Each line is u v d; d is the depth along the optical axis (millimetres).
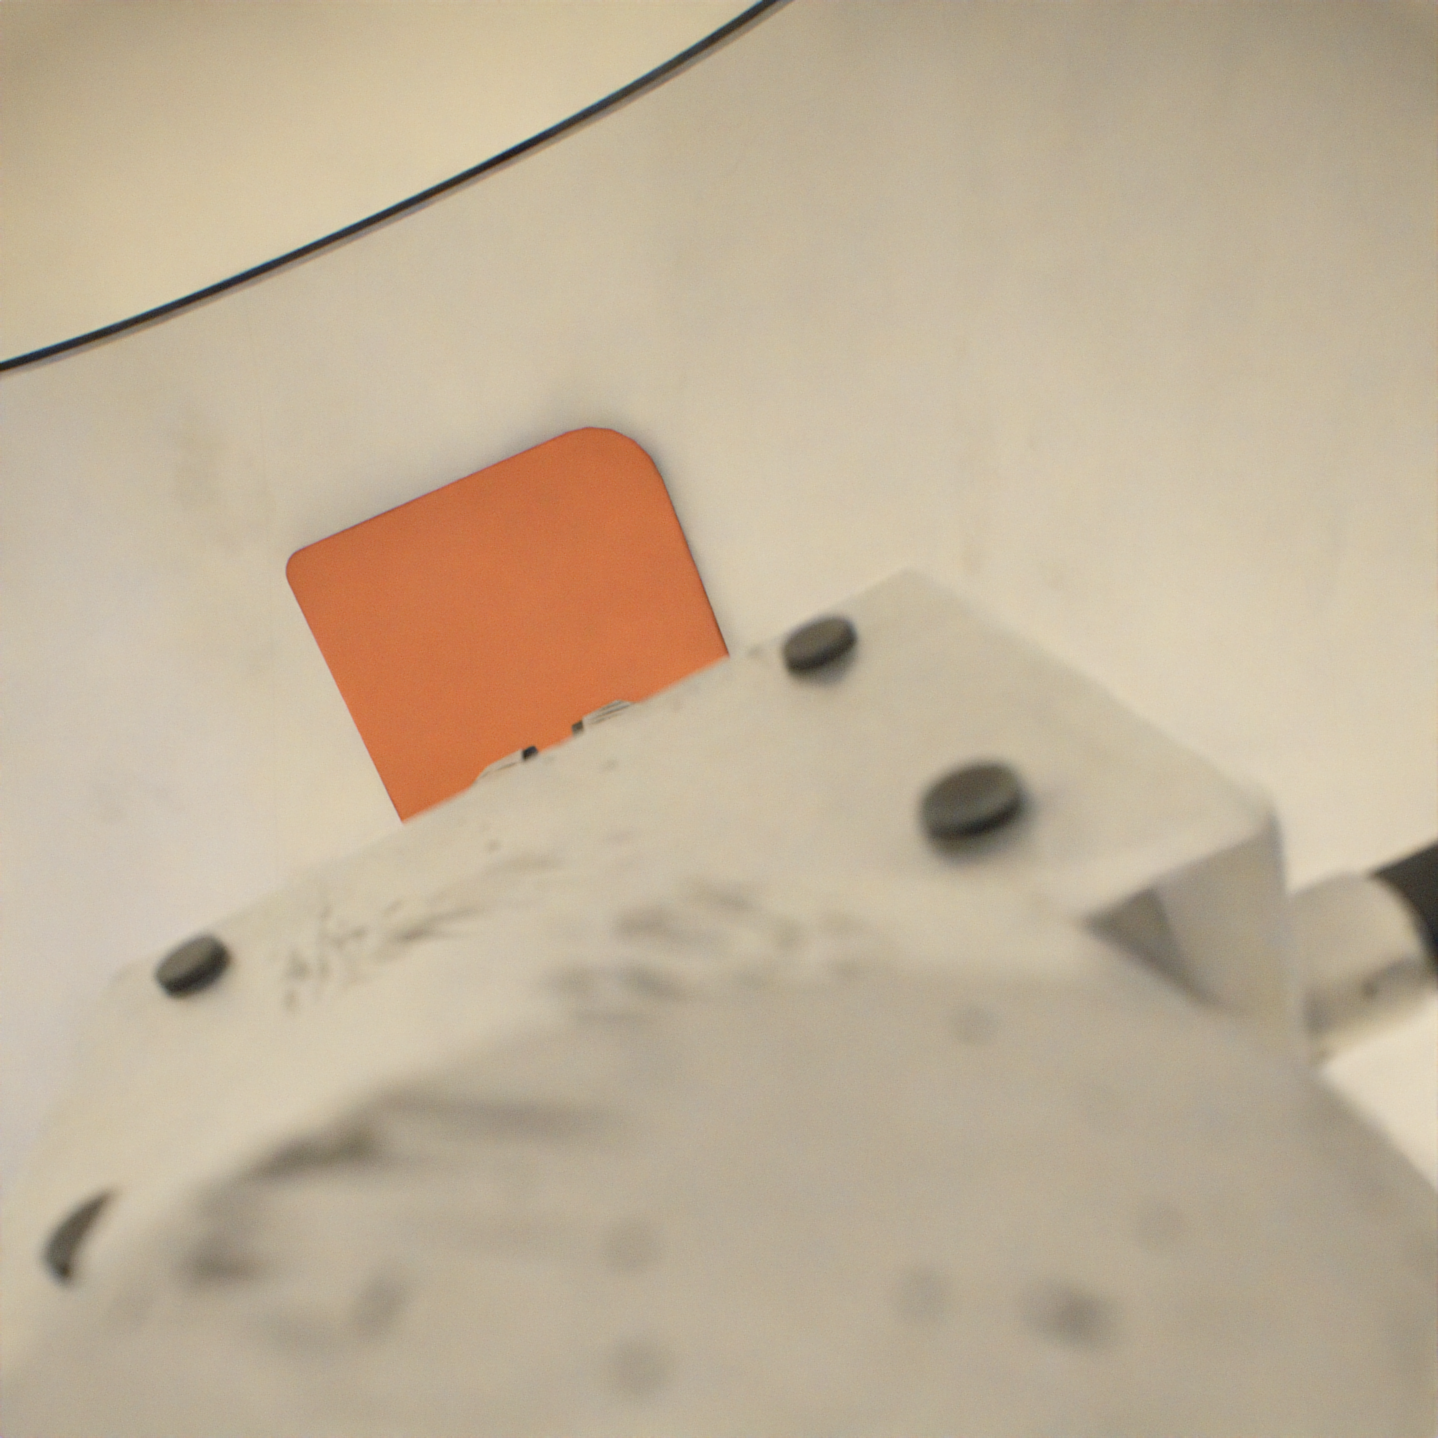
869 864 64
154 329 186
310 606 194
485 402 190
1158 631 204
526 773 96
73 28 142
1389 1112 228
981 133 184
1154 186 187
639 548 194
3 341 182
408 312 187
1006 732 69
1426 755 211
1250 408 195
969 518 198
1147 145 186
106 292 178
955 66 182
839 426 193
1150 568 201
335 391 189
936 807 62
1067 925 54
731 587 199
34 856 206
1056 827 60
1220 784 57
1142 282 190
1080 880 56
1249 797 56
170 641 198
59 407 189
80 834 205
